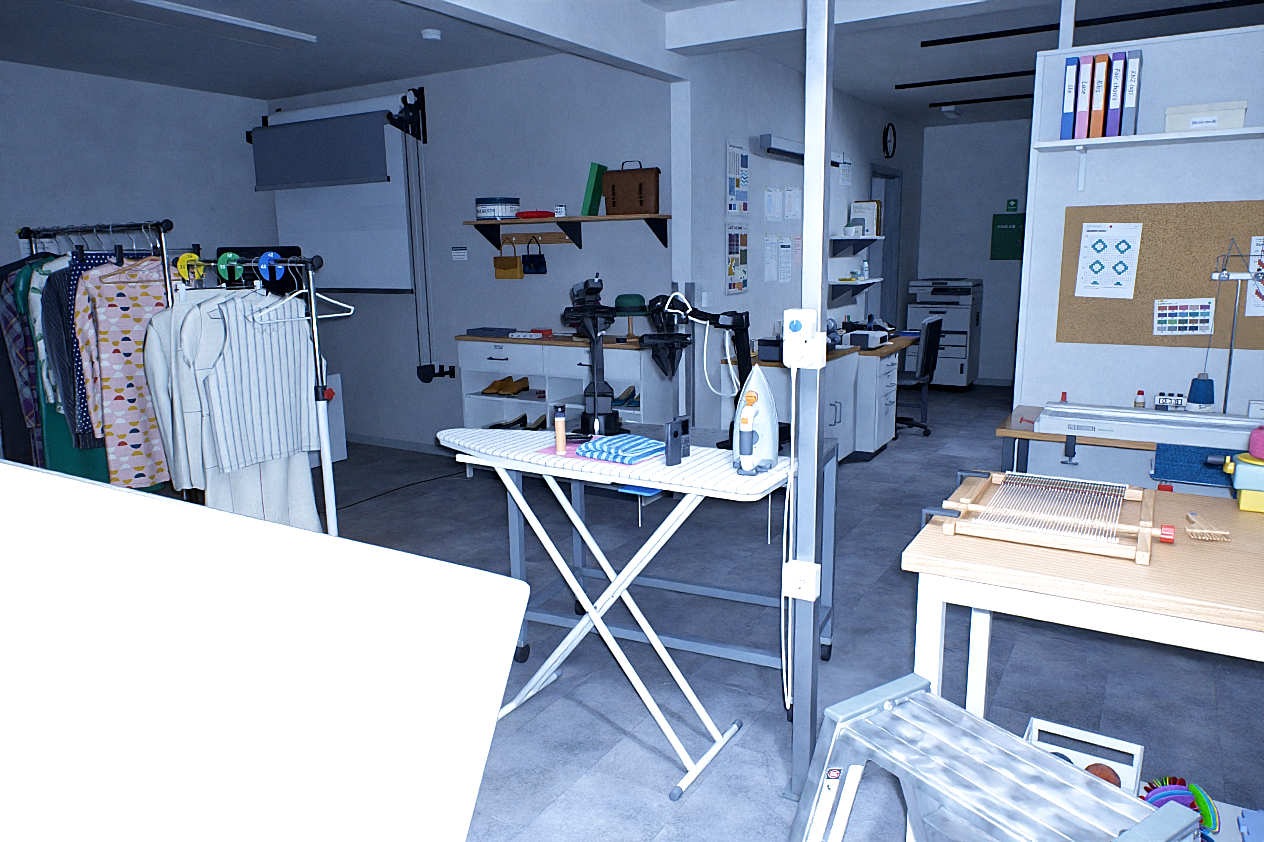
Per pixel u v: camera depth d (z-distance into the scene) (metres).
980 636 2.187
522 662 3.066
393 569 0.232
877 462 5.805
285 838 0.193
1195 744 2.516
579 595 2.493
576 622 2.936
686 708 2.760
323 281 6.342
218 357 2.902
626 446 2.390
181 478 3.048
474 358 5.374
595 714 2.734
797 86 5.807
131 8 3.933
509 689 2.898
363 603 0.217
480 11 3.172
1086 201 3.529
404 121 5.640
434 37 4.539
